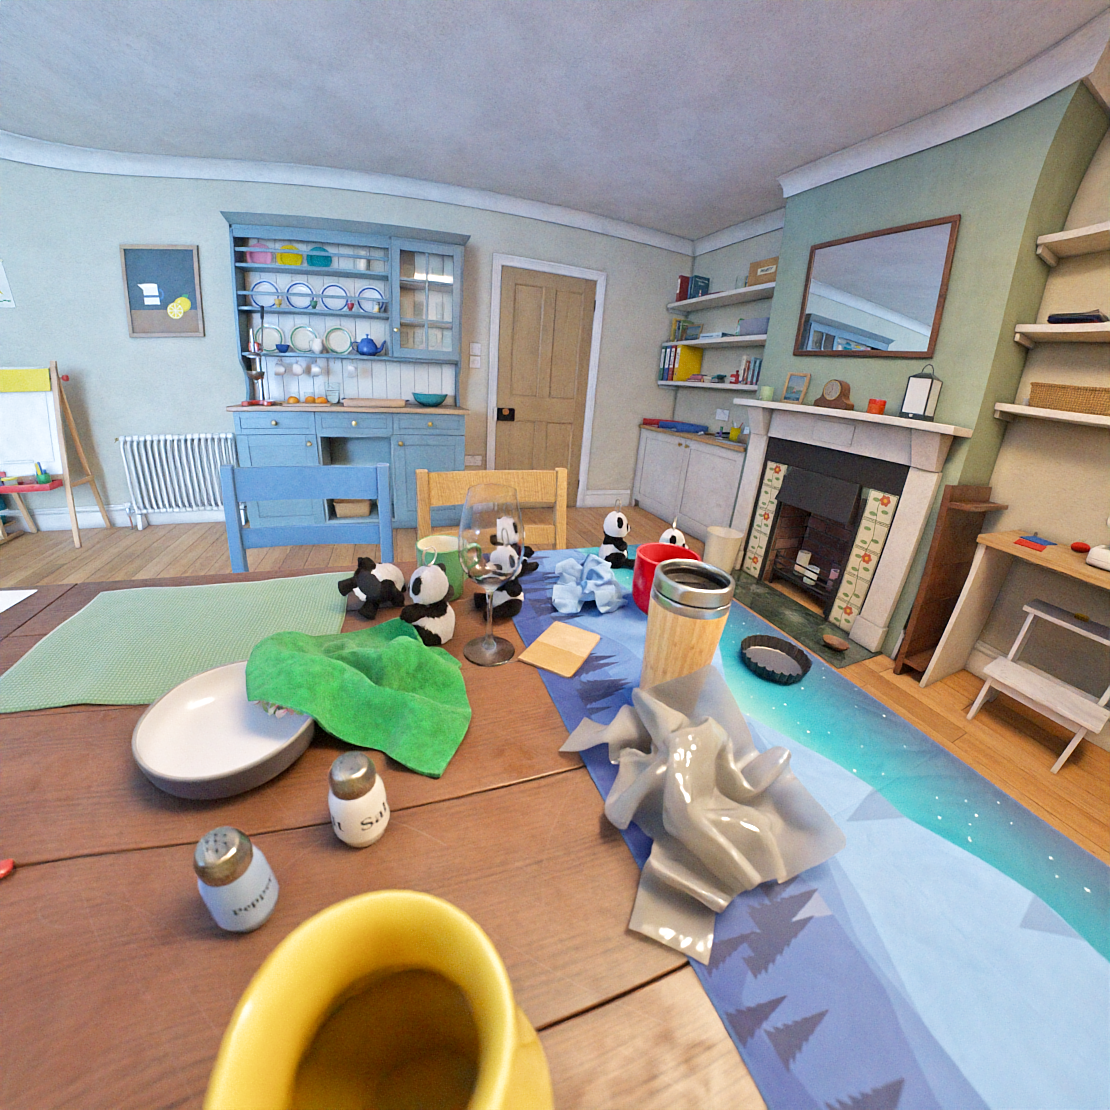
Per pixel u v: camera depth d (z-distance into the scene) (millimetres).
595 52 1378
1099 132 1187
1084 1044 196
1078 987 216
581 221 3104
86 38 1276
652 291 3523
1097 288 1246
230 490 867
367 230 2483
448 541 711
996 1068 185
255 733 385
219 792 305
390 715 405
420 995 184
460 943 116
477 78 1574
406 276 2841
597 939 256
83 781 307
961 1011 204
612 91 1613
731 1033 202
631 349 3653
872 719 469
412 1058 182
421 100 1735
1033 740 1345
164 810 301
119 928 218
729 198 2524
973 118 1283
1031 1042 194
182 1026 183
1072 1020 203
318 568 757
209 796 303
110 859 255
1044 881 272
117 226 2144
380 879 282
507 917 266
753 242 2897
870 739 438
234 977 208
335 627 579
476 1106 80
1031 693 1255
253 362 2700
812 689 522
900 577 1800
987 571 1517
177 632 528
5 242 1964
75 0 1162
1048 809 1060
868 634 1948
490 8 1185
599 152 2156
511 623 636
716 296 3023
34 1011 182
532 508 3883
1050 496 1468
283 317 2668
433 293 2942
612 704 481
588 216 3070
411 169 2454
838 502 2077
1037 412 1358
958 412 1550
